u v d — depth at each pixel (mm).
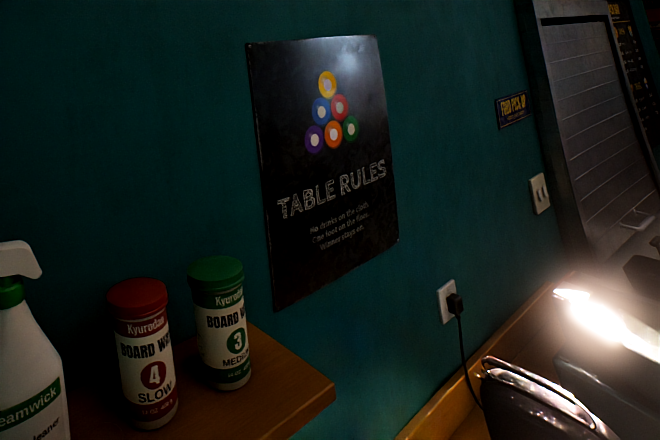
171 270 580
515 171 1193
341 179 773
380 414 749
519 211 1170
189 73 644
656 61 2262
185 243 598
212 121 651
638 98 1956
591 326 845
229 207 644
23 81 522
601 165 1460
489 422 701
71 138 542
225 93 671
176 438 396
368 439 723
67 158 535
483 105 1135
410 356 820
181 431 404
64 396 379
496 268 1052
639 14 2264
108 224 547
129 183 571
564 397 664
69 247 517
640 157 1688
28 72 527
